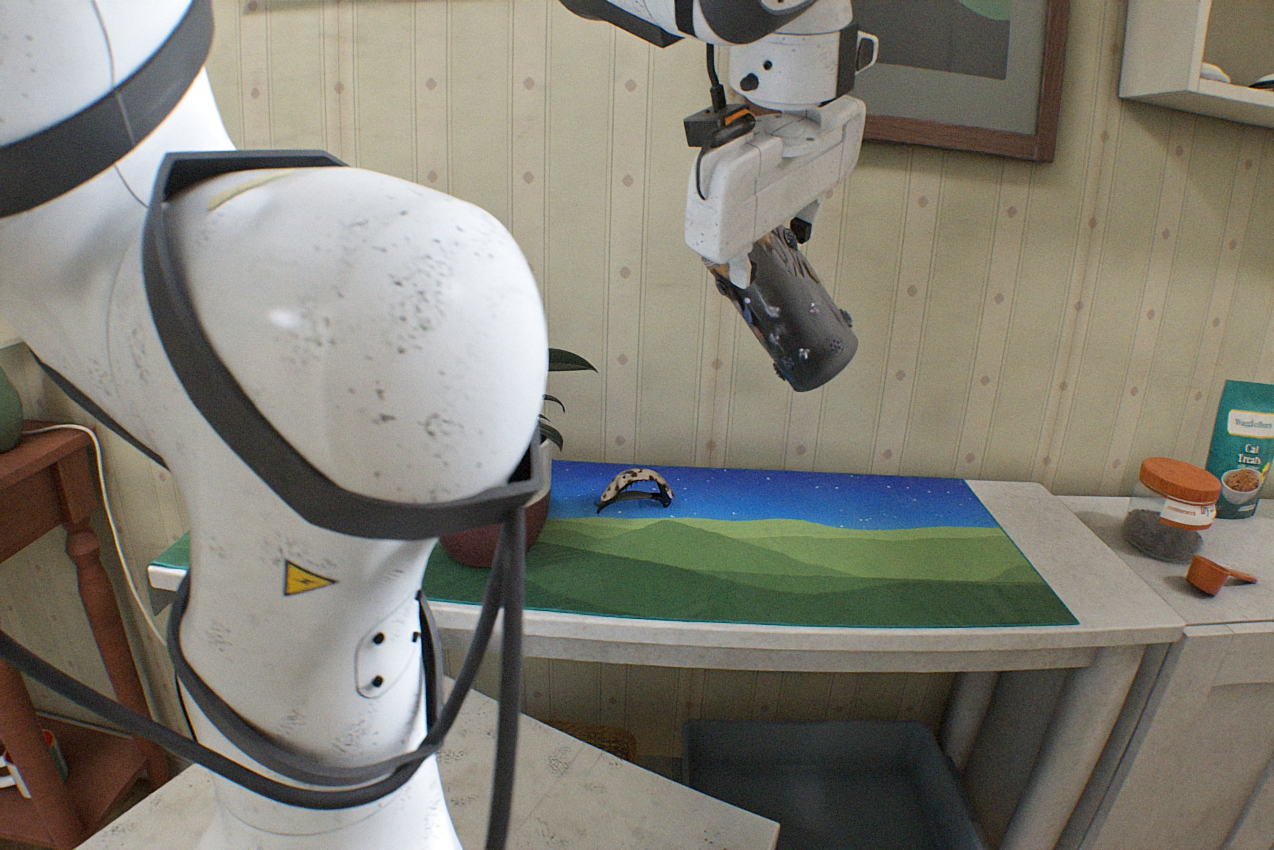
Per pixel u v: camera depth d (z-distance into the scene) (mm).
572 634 610
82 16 127
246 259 161
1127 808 684
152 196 172
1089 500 907
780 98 441
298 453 159
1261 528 816
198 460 174
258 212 169
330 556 189
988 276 847
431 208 172
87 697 194
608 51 786
